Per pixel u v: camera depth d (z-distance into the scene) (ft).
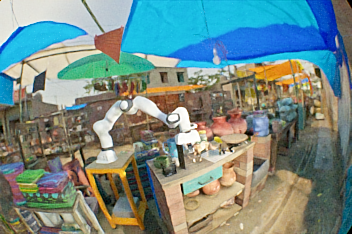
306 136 7.007
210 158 2.882
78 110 18.241
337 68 1.837
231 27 3.735
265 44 4.154
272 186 3.880
